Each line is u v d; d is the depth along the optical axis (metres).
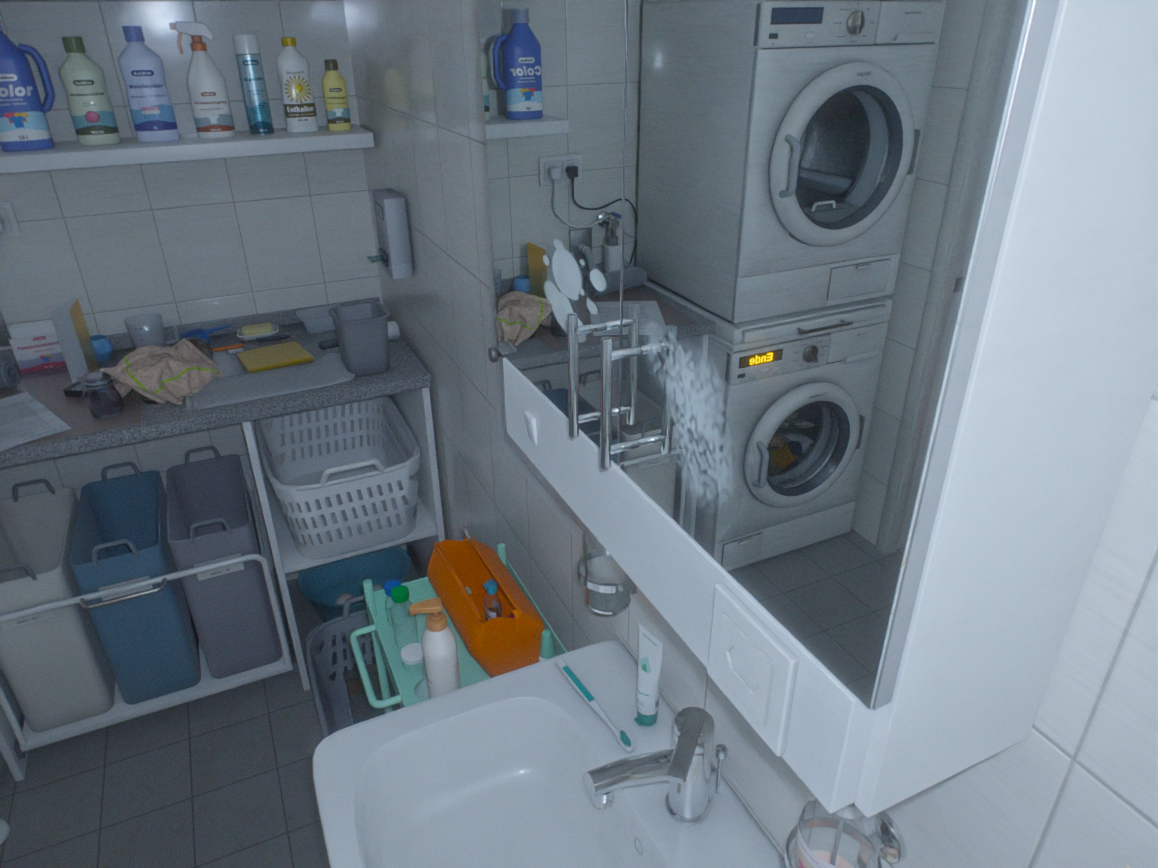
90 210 2.007
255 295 2.262
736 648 0.544
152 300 2.154
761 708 0.531
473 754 1.099
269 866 1.787
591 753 1.034
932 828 0.660
